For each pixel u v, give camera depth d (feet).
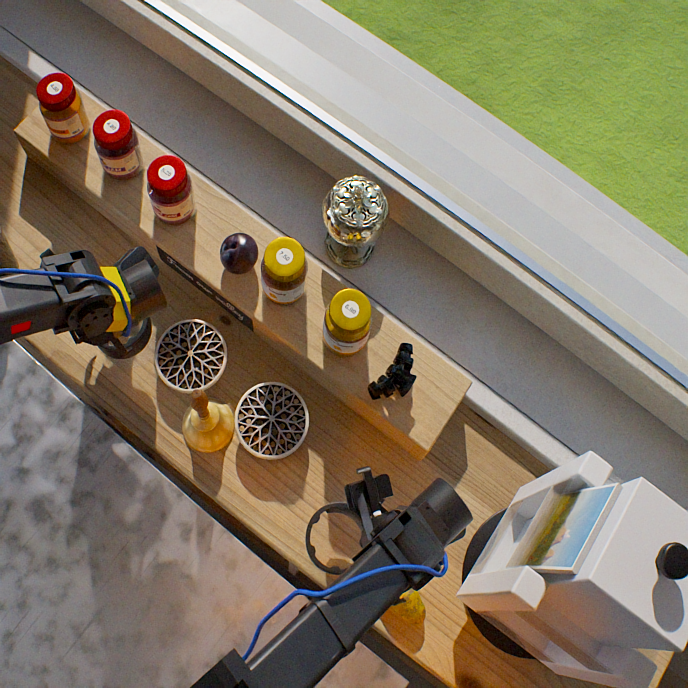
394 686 3.098
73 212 3.797
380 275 3.759
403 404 3.395
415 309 3.718
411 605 3.229
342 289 3.547
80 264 2.452
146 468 3.294
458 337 3.693
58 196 3.819
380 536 2.201
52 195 3.817
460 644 3.300
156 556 3.177
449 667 3.263
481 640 3.313
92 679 2.990
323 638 1.939
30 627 3.029
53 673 2.981
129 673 3.013
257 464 3.476
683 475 3.575
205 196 3.638
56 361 3.538
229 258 3.381
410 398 3.407
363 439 3.562
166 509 3.246
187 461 3.449
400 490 3.500
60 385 3.374
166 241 3.542
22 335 2.363
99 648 3.032
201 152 3.893
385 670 3.116
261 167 3.896
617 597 2.133
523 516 3.363
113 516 3.213
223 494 3.417
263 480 3.455
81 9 4.133
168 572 3.161
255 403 3.568
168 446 3.462
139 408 3.505
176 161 3.321
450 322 3.714
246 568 3.199
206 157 3.885
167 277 3.730
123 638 3.055
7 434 3.278
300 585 5.767
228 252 3.380
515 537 3.334
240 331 3.675
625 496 2.285
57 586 3.094
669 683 5.767
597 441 3.589
